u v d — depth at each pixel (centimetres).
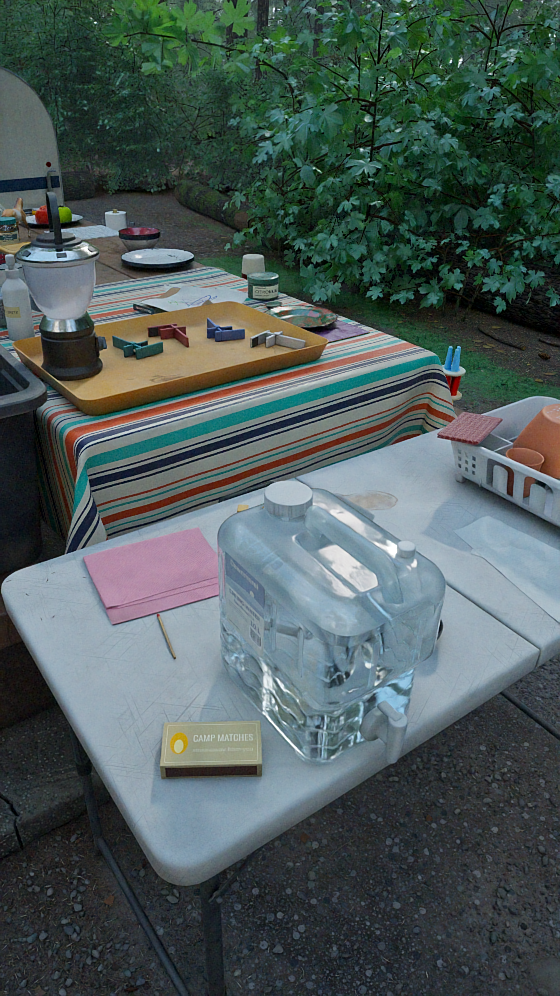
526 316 485.1
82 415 134.4
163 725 87.5
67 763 161.5
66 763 161.5
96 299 204.4
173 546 120.0
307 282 508.1
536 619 106.4
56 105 934.0
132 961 132.4
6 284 164.6
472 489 140.1
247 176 992.6
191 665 96.6
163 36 523.6
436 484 141.4
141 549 118.9
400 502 135.1
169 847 73.3
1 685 162.7
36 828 152.2
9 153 587.1
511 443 137.7
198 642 100.6
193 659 97.6
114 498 132.5
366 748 85.1
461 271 519.1
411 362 165.0
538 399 154.5
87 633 101.5
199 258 652.9
